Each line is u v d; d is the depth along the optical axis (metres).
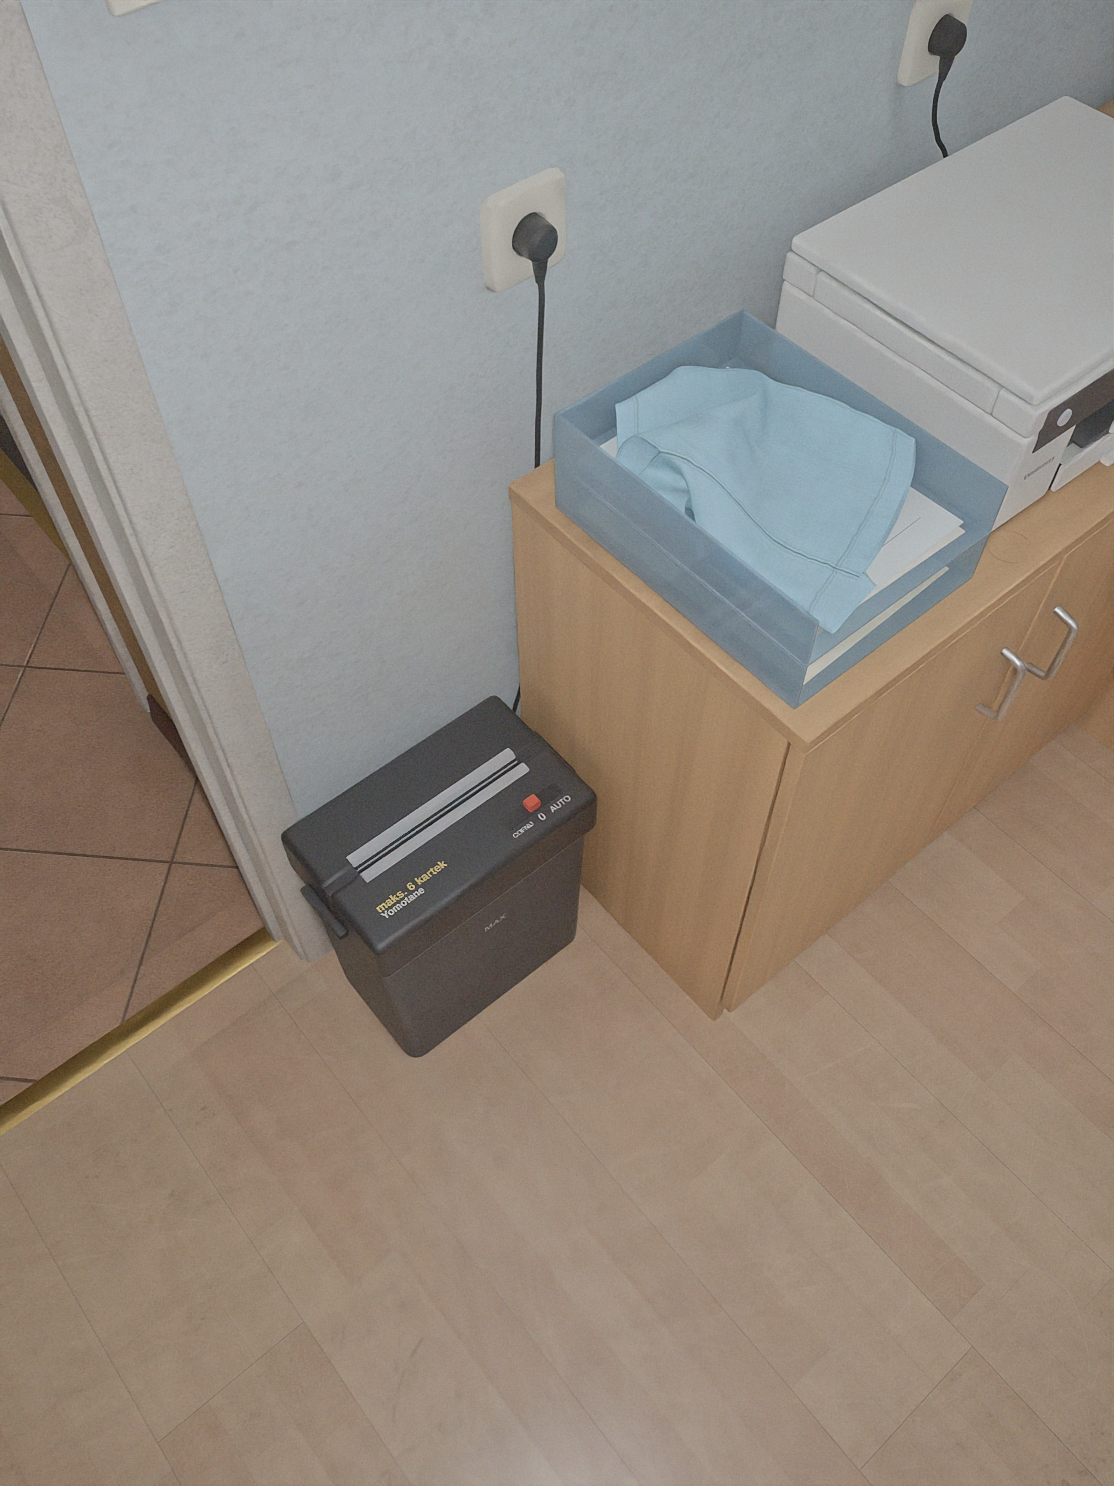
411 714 1.466
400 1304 1.436
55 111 0.745
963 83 1.375
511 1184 1.513
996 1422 1.364
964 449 1.158
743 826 1.253
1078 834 1.796
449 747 1.435
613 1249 1.470
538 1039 1.620
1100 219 1.207
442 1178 1.518
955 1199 1.501
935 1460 1.343
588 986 1.663
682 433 1.124
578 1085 1.584
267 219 0.905
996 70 1.402
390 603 1.300
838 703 1.088
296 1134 1.550
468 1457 1.347
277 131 0.865
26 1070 1.599
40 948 1.698
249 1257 1.466
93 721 1.920
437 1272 1.456
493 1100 1.574
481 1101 1.573
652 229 1.191
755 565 1.064
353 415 1.089
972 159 1.270
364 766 1.472
